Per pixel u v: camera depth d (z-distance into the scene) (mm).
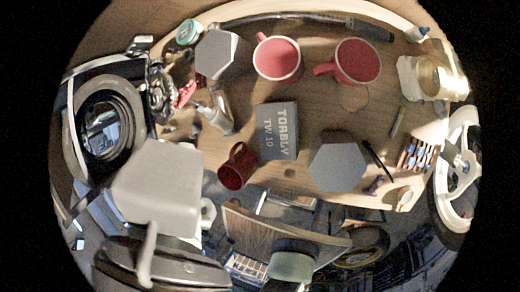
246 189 1772
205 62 225
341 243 313
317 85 251
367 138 255
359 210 1103
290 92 279
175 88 340
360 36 156
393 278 765
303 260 296
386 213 1156
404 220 1060
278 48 166
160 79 301
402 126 201
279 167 378
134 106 450
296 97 280
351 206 1119
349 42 122
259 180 426
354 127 259
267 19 193
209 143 435
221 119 300
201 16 231
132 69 504
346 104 245
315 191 370
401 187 254
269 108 263
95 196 225
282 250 351
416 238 916
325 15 145
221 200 2135
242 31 238
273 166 383
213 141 424
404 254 901
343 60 141
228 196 2001
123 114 596
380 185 264
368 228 683
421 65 64
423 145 171
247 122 351
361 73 139
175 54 310
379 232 611
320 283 1681
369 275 1587
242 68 266
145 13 93
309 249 323
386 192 282
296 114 274
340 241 320
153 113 383
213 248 3762
